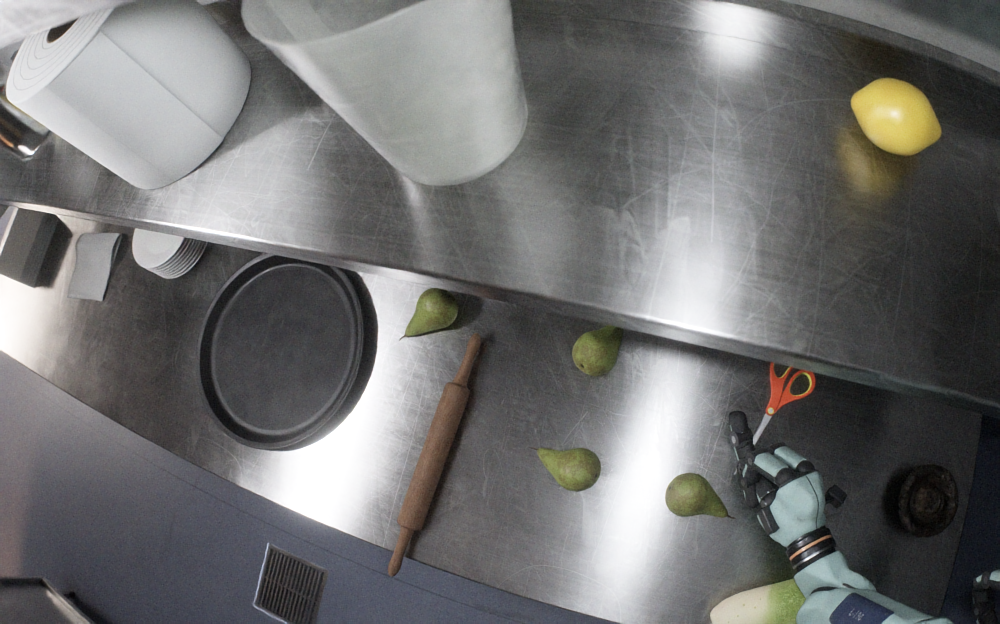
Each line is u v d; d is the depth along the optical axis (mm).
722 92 416
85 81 372
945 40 329
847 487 718
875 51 366
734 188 396
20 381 2432
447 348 914
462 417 881
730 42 426
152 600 1924
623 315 395
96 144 445
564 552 797
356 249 456
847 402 747
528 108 452
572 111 442
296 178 491
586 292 403
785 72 408
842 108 389
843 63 397
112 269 1160
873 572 674
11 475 2307
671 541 765
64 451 2223
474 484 852
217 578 1880
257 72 546
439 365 910
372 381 930
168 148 488
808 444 749
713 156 405
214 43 478
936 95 370
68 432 2240
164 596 1915
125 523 2039
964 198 346
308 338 975
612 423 827
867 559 682
